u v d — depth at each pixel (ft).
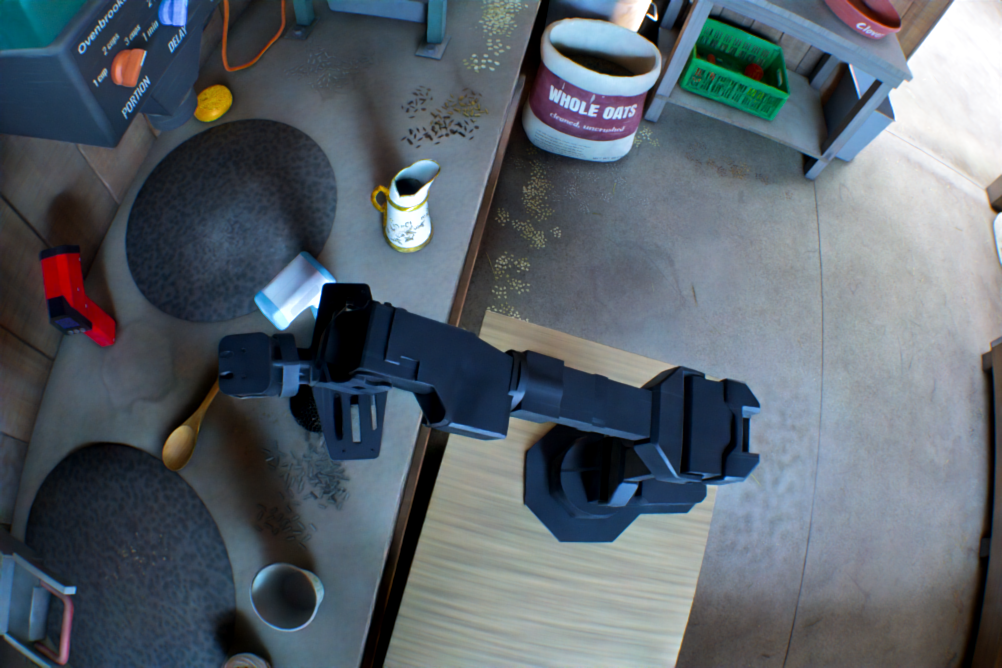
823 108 7.110
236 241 2.660
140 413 2.316
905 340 6.129
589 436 2.826
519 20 3.429
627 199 6.313
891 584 4.968
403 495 3.959
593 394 1.499
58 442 2.192
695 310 5.909
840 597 4.897
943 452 5.624
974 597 4.911
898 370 5.958
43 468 2.130
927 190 7.227
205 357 2.453
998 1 12.775
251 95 3.013
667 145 6.683
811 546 5.094
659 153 6.619
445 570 2.769
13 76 1.146
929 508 5.337
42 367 2.247
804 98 6.753
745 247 6.279
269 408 2.409
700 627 4.730
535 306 5.732
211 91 2.861
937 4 4.834
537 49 7.054
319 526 2.255
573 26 5.412
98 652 1.845
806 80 6.921
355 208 2.802
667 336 5.768
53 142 1.966
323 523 2.262
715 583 4.901
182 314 2.497
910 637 4.718
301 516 2.261
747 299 6.034
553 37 5.409
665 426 1.570
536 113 5.959
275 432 2.375
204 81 3.033
